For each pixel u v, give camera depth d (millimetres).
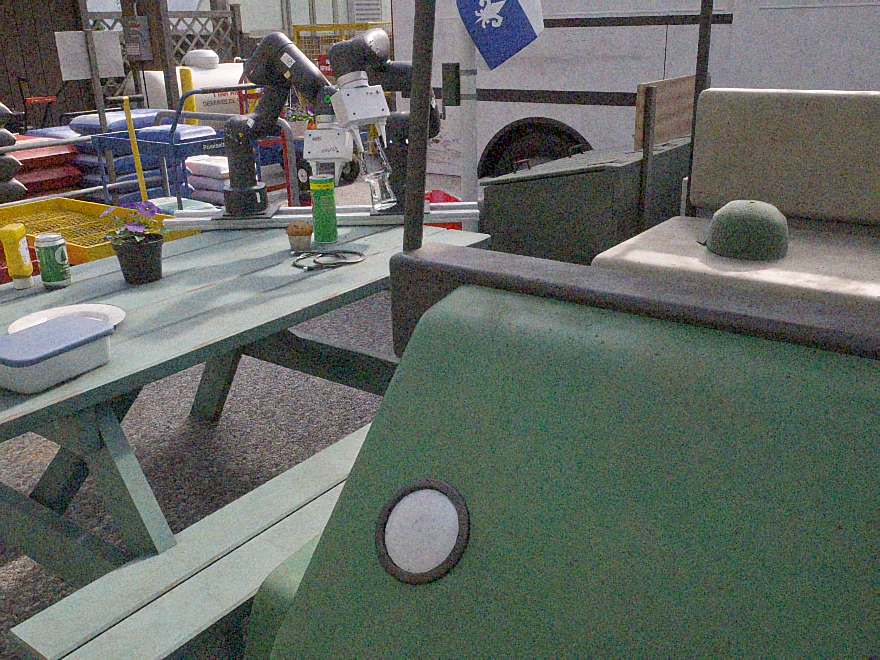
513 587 941
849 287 1646
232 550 1479
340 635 1014
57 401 1368
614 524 919
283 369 3375
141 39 7542
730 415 913
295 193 4642
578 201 2645
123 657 1224
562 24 4497
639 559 890
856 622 775
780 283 1698
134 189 5261
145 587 1377
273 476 2573
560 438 994
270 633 1260
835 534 815
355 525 1073
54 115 8207
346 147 2255
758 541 844
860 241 1971
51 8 7988
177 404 3087
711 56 4088
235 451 2732
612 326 1070
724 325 1021
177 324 1698
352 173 7292
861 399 869
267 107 2498
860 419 852
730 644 815
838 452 846
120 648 1242
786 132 2093
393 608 997
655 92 2583
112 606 1334
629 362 999
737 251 1849
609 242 2622
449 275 1256
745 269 1781
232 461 2670
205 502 2443
